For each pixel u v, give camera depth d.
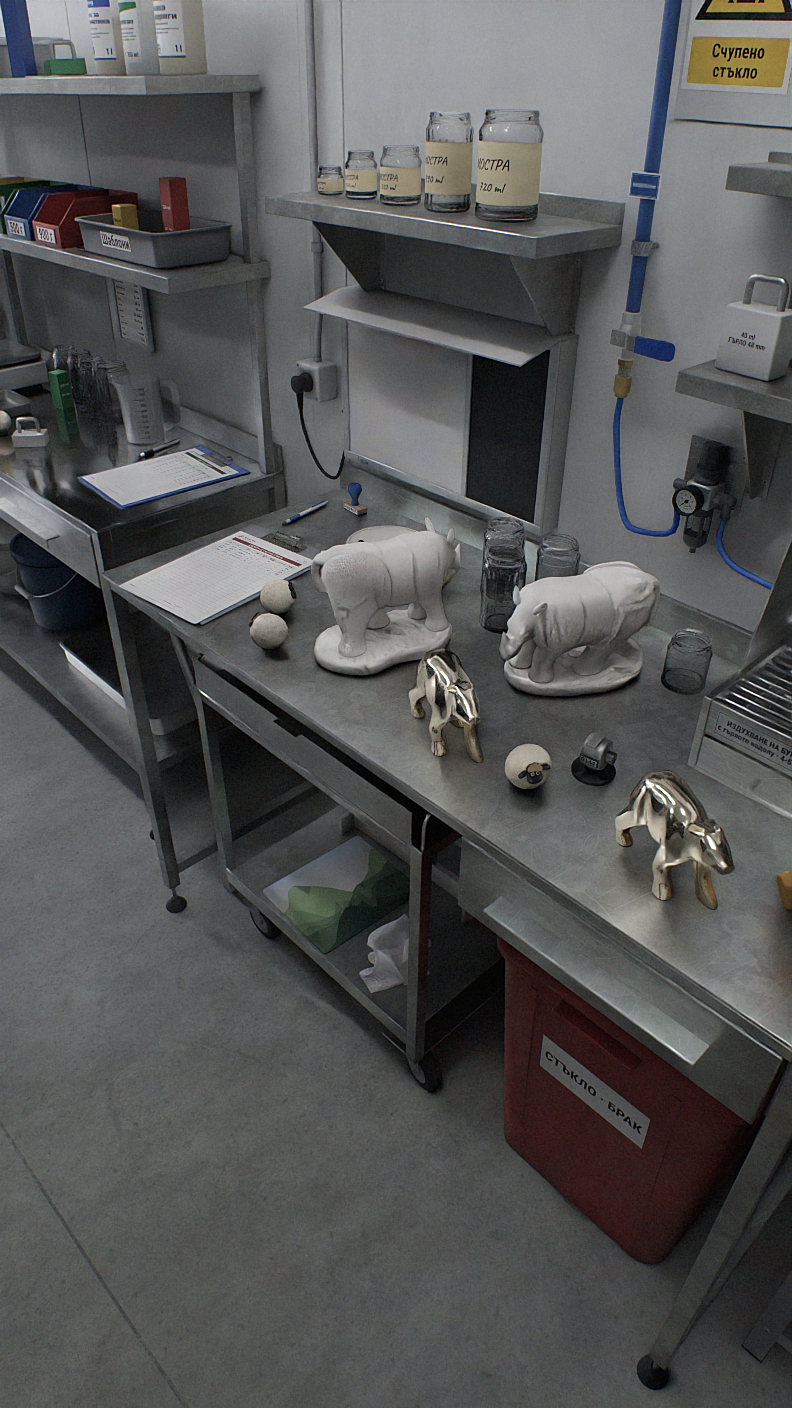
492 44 1.328
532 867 1.079
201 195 1.974
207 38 1.760
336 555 1.362
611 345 1.395
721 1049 0.958
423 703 1.348
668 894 1.035
